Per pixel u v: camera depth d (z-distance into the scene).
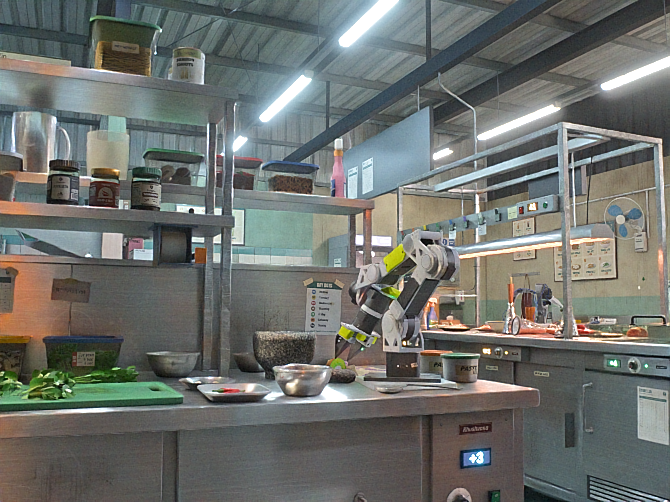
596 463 2.731
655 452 2.455
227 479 1.184
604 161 7.123
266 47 6.105
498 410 1.445
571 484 2.919
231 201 1.662
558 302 7.029
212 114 1.800
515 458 1.468
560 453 2.996
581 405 2.860
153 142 7.388
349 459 1.283
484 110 7.952
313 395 1.305
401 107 7.870
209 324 1.833
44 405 1.082
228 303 1.637
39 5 5.268
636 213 6.313
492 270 8.887
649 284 6.443
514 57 6.262
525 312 7.634
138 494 1.120
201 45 6.042
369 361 2.090
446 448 1.384
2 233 6.647
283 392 1.319
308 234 8.009
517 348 3.204
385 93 5.414
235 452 1.194
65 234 3.607
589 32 5.405
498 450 1.437
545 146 8.040
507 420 1.453
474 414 1.419
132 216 1.544
